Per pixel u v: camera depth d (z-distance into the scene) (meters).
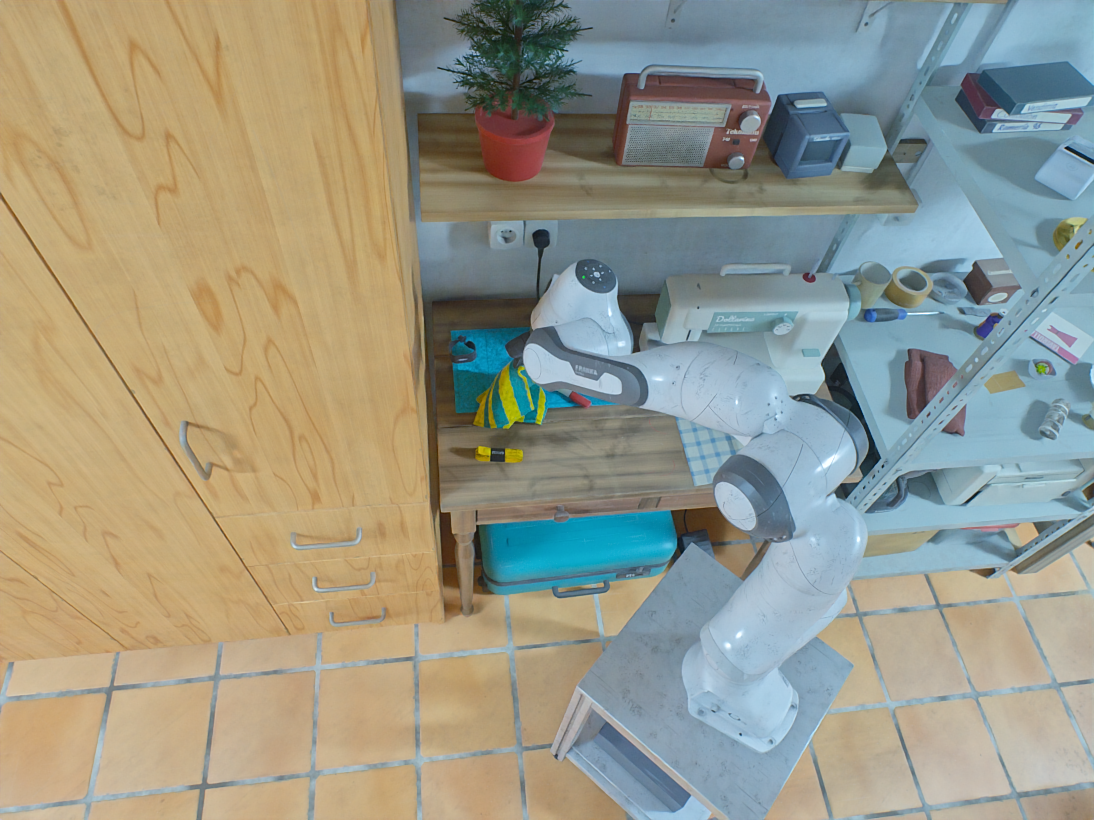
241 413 1.163
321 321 1.014
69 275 0.894
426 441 1.511
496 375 1.693
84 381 1.055
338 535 1.552
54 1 0.643
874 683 2.156
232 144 0.777
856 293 1.561
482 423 1.590
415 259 1.463
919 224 1.830
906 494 1.939
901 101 1.526
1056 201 1.308
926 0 1.134
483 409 1.587
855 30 1.384
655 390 1.025
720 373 0.954
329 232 0.889
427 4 1.248
